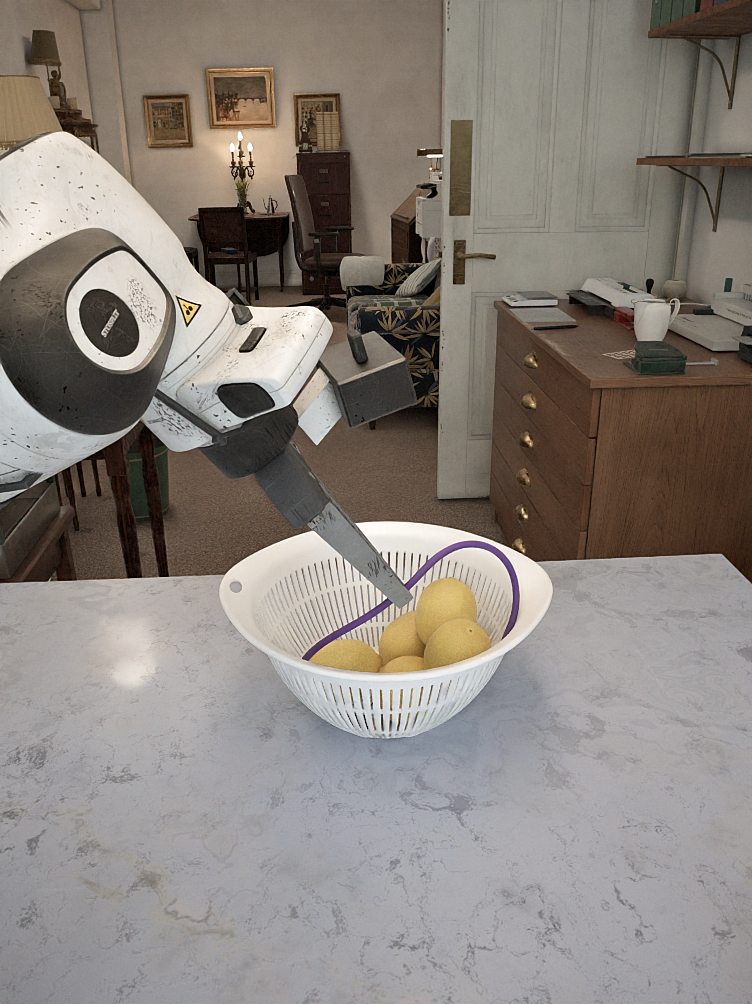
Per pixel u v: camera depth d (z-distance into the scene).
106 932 0.502
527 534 2.352
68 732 0.684
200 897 0.527
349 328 5.107
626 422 1.751
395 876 0.541
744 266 2.339
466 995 0.460
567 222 2.729
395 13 7.613
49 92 6.369
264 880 0.539
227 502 3.142
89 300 0.352
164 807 0.602
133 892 0.531
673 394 1.732
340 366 0.500
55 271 0.345
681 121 2.620
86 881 0.539
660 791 0.609
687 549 1.886
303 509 0.476
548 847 0.561
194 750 0.662
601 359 1.857
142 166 8.019
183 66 7.686
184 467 3.509
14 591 0.913
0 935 0.499
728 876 0.533
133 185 8.084
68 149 0.392
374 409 0.493
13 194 0.372
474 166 2.641
